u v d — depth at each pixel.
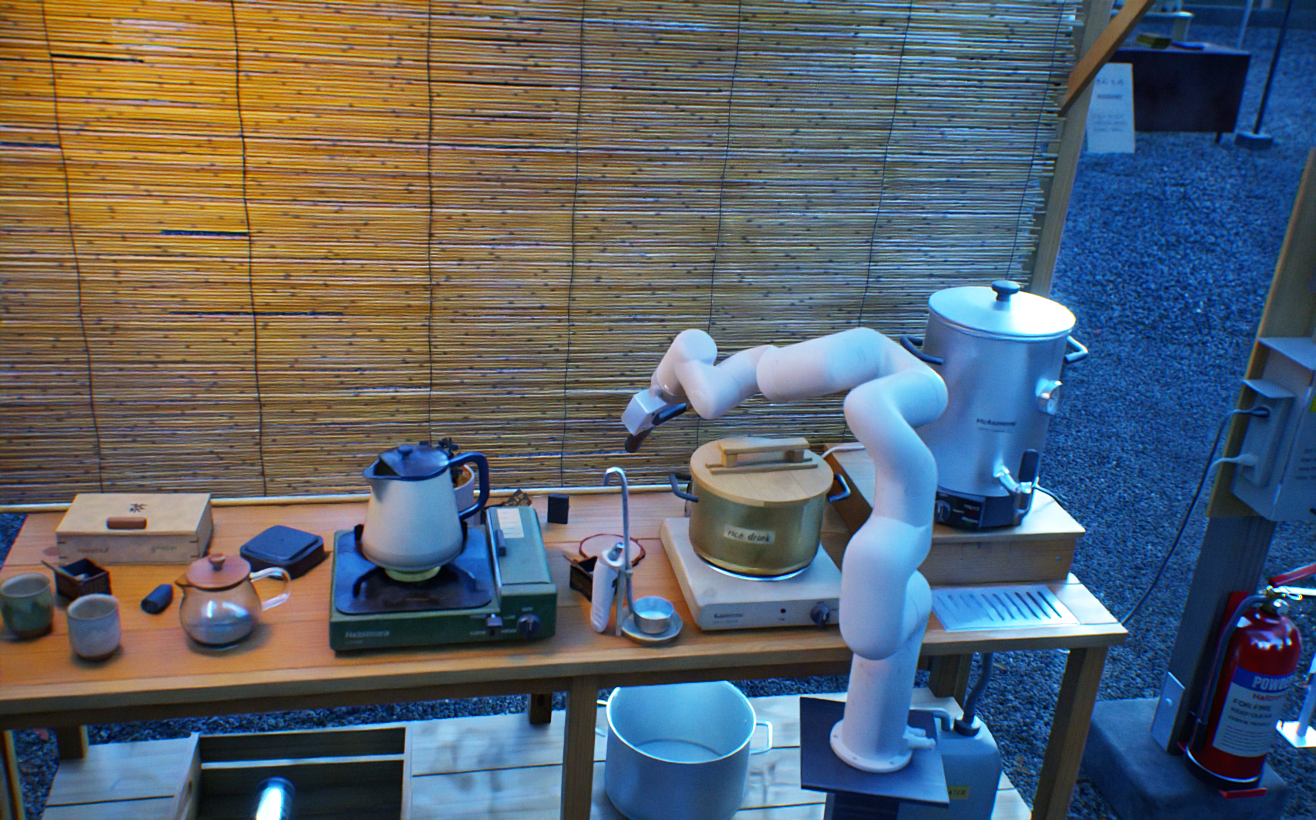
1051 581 2.291
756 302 2.363
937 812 2.359
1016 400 2.115
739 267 2.326
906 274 2.400
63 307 2.113
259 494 2.320
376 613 1.917
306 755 2.332
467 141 2.129
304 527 2.267
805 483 2.086
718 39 2.145
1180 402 5.162
